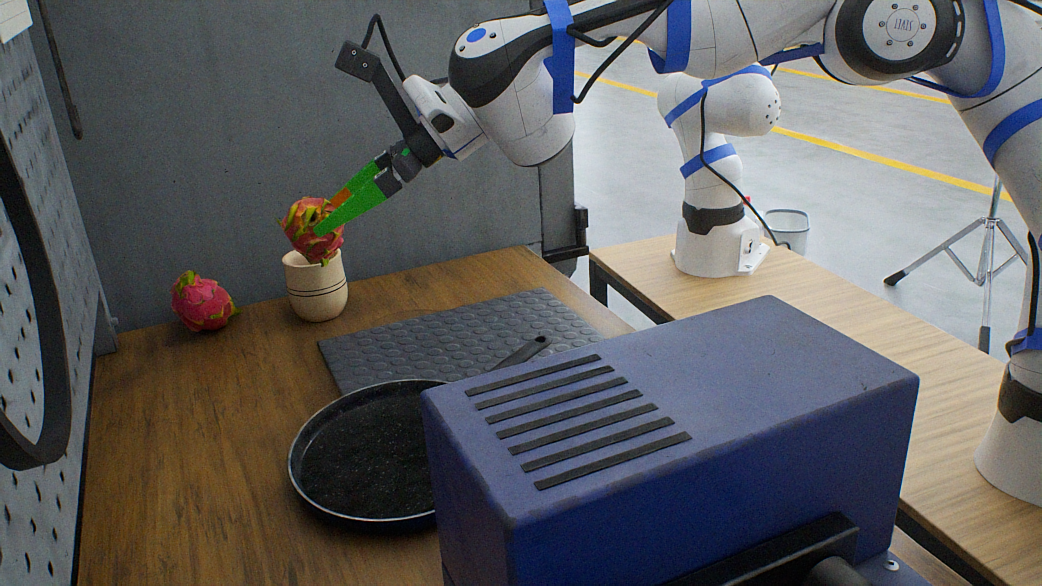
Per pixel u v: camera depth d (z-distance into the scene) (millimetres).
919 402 1154
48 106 1010
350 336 1126
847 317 1407
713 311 681
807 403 546
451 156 1000
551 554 477
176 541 763
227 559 737
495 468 502
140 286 1228
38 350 658
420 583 698
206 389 1024
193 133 1182
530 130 898
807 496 563
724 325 657
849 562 573
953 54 786
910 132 5067
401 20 1249
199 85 1162
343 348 1094
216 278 1273
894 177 4250
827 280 1550
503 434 533
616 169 4670
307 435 869
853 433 559
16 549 477
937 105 5704
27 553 497
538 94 877
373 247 1366
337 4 1201
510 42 835
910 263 3227
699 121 1502
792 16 829
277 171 1253
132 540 767
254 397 999
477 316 1160
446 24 1280
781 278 1571
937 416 1120
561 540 476
